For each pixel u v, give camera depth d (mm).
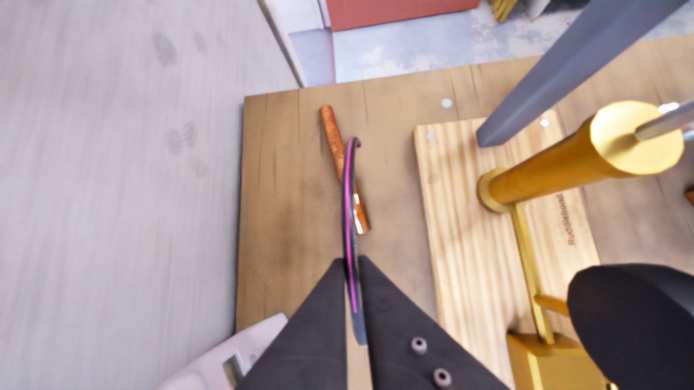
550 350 152
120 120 148
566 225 195
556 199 201
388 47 1306
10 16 105
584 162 109
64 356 112
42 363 105
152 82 173
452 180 214
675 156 95
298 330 58
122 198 145
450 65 1237
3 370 94
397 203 233
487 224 203
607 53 108
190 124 206
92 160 131
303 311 64
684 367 85
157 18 182
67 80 123
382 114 256
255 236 243
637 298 98
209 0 250
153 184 166
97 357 125
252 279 234
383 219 232
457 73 257
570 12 1224
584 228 193
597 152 99
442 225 207
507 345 178
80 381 117
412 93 258
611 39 100
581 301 126
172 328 171
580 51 108
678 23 1145
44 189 111
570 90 135
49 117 115
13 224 100
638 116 100
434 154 221
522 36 1226
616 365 110
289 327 59
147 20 174
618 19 92
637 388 101
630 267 104
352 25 1334
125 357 139
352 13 1264
